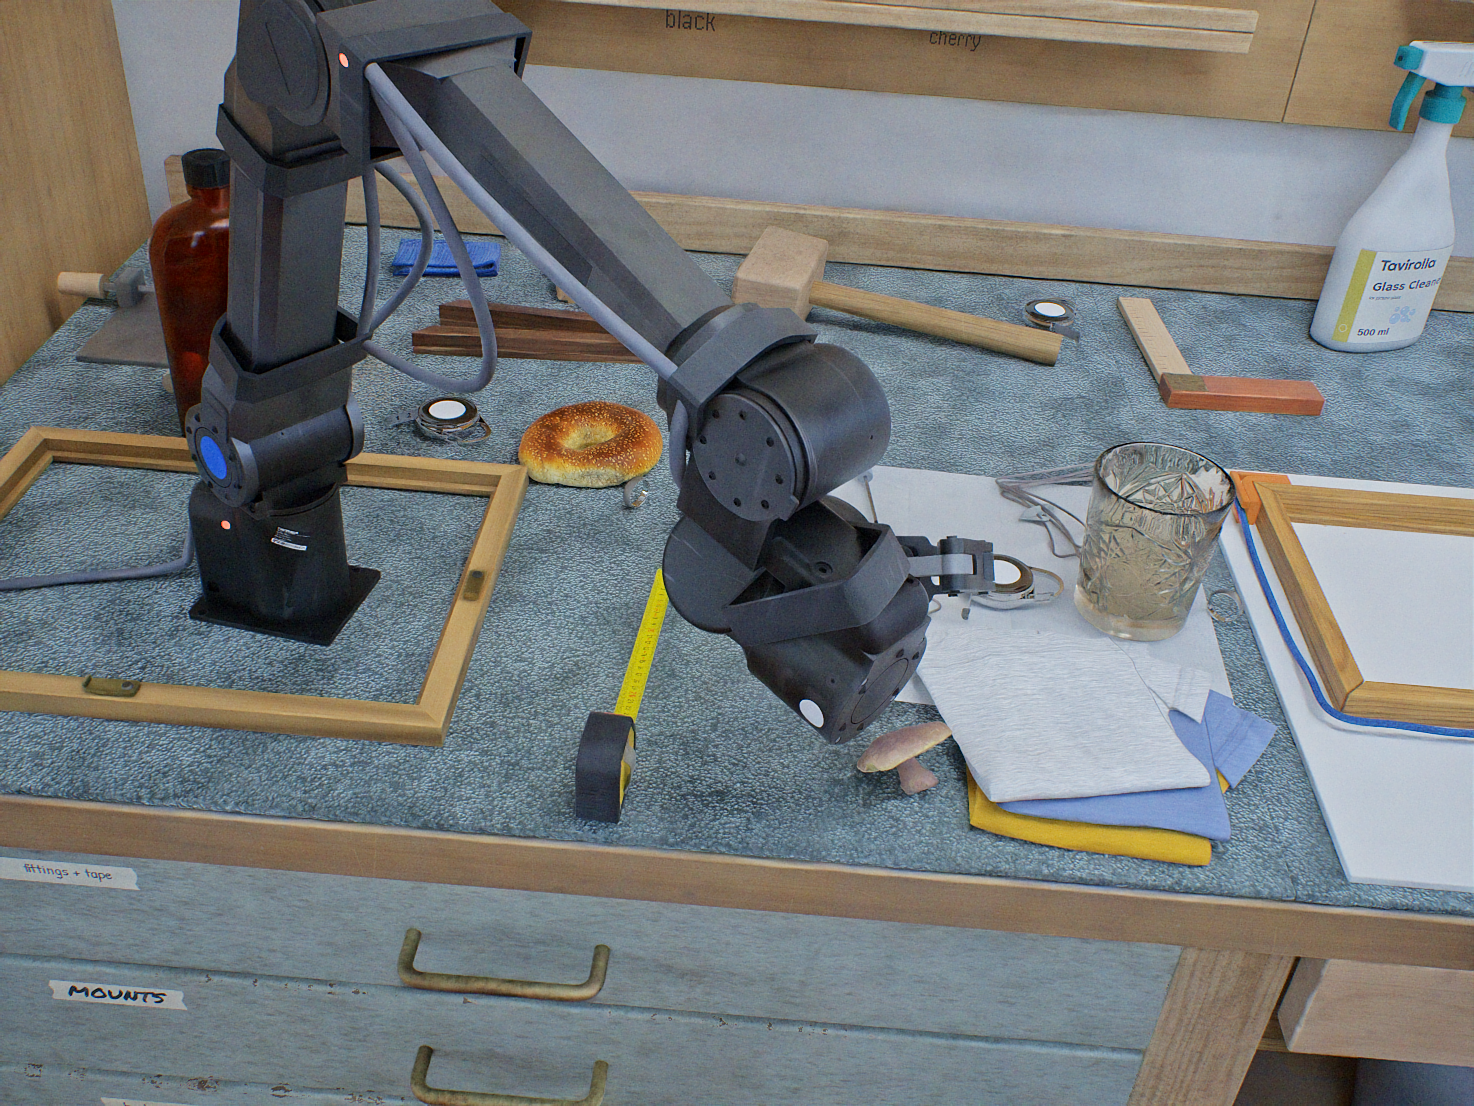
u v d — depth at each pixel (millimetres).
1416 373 1287
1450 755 859
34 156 1209
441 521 1006
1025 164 1388
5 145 1163
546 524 1010
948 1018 856
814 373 543
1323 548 1034
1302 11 1278
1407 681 915
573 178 579
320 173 708
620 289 559
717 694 873
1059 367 1255
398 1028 891
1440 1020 818
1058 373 1245
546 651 897
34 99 1202
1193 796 802
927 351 1264
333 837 780
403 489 1033
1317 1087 1424
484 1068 910
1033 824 786
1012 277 1420
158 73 1385
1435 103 1201
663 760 824
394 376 1170
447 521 1006
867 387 551
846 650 555
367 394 1144
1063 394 1214
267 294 748
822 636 561
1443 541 1052
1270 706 896
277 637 892
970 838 788
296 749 813
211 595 904
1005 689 853
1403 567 1021
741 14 1227
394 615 917
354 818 775
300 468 844
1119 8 1207
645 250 569
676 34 1319
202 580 899
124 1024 904
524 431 1112
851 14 1221
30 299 1222
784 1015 863
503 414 1131
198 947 858
